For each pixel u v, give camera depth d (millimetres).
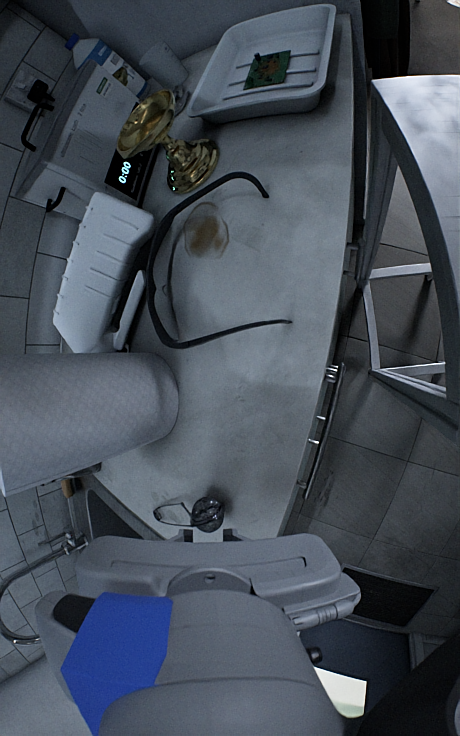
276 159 230
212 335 224
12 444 123
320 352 231
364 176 597
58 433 162
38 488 470
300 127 209
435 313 807
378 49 315
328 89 181
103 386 214
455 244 141
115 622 55
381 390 953
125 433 237
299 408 244
